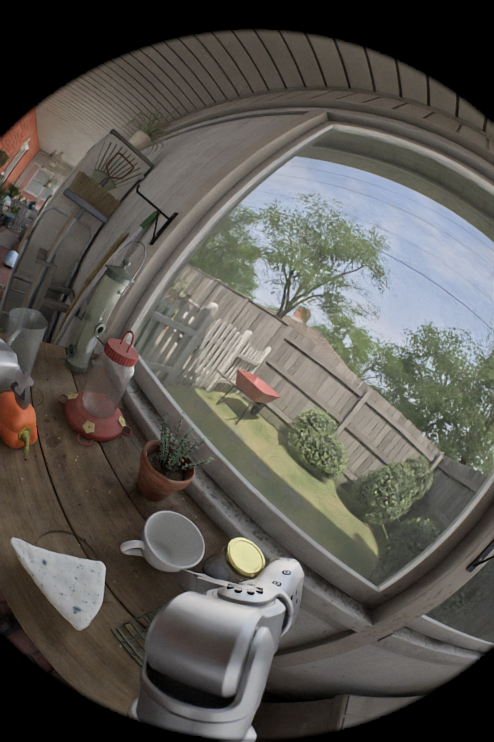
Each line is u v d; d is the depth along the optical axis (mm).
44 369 341
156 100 595
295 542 369
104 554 178
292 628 305
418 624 193
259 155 471
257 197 532
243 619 54
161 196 651
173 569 185
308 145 482
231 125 601
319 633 277
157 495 309
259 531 387
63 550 137
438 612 198
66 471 235
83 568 109
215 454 454
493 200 197
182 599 63
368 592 285
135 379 577
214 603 65
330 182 442
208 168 565
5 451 155
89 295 756
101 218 590
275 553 348
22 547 72
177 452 315
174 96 567
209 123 679
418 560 266
